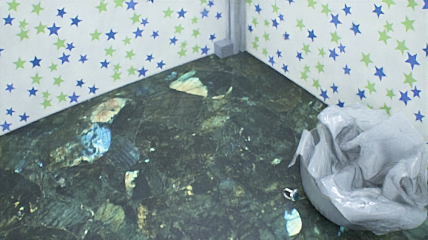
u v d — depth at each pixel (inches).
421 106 20.07
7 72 25.59
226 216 20.83
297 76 31.00
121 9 28.45
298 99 29.58
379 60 22.05
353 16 22.55
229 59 35.45
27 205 21.87
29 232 20.08
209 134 26.76
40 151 26.20
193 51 35.09
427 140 20.44
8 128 28.20
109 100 31.07
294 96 29.95
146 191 22.71
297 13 27.60
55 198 22.38
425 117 20.04
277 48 31.94
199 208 21.43
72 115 29.68
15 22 23.83
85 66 29.54
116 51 30.45
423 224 18.51
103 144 26.52
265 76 32.64
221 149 25.42
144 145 26.20
